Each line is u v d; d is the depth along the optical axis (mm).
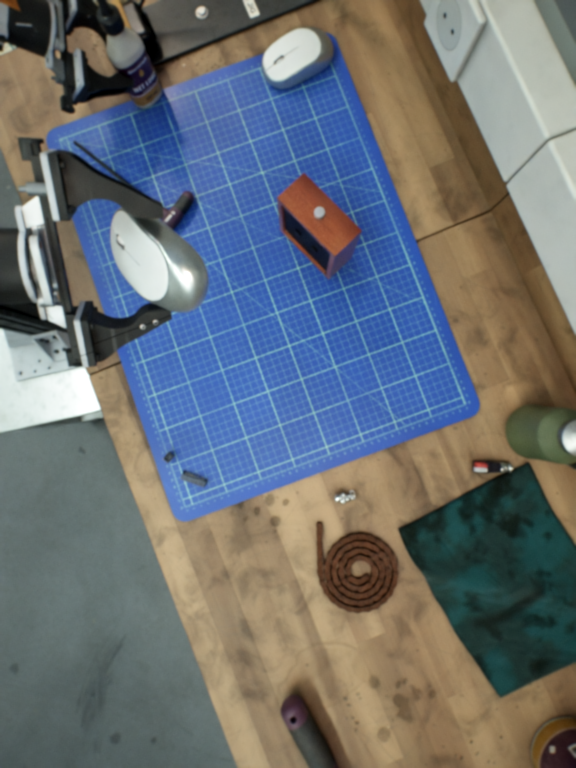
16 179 625
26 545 1476
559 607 570
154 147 622
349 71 629
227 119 623
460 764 565
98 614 1458
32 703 1442
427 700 570
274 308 605
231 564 585
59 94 632
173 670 1443
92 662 1448
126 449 597
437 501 587
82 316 345
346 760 567
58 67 505
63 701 1441
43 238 330
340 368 598
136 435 598
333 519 587
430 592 579
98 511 1480
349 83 625
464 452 591
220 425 595
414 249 607
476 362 599
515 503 583
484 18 435
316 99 624
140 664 1445
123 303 608
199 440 594
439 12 486
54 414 1030
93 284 613
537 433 517
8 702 1443
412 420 592
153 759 1425
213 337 603
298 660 576
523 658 571
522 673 569
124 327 363
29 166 626
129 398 602
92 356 355
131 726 1433
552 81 426
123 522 1477
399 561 583
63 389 1034
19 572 1470
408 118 623
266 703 573
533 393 595
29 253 313
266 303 605
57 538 1476
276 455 591
